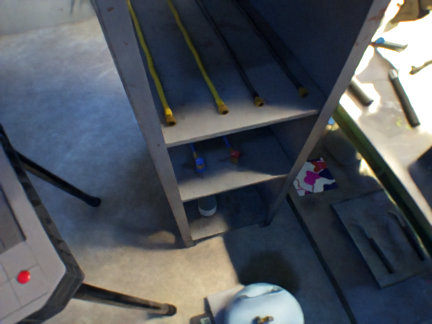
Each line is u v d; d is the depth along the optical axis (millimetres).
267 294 861
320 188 1368
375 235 1244
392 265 1174
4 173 603
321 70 654
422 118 724
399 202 753
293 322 894
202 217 1373
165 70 716
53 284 486
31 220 547
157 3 880
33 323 524
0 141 657
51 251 516
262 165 950
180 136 608
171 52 752
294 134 875
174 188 780
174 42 774
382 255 1180
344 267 1178
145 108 483
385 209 1308
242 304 927
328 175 1405
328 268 1183
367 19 443
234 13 848
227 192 1443
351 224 1271
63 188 1189
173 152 978
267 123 636
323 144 1505
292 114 640
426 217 584
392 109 739
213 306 1214
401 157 661
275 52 734
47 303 485
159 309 1077
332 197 1345
